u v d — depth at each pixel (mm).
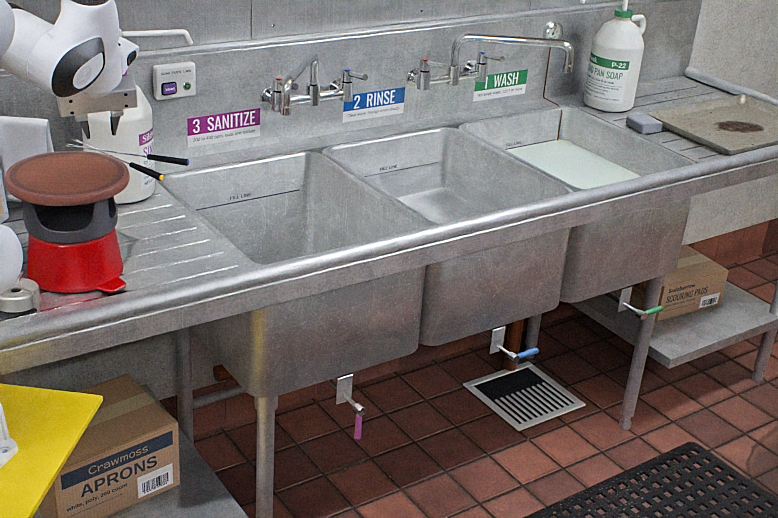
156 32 2220
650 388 3355
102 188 1848
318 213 2680
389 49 2752
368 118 2810
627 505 2817
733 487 2919
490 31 2926
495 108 3046
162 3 2371
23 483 1525
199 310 1928
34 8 2212
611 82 3042
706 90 3358
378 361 2347
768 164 2807
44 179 1865
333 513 2719
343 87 2647
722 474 2967
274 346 2149
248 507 2716
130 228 2178
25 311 1854
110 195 1855
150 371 2797
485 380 3314
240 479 2813
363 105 2781
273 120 2639
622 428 3140
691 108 3132
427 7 2804
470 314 2459
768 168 2815
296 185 2655
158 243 2126
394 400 3193
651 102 3203
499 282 2469
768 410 3290
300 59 2607
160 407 2344
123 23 2338
